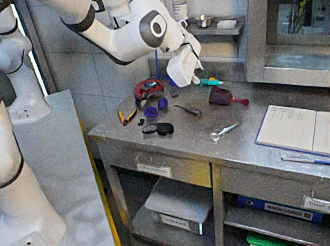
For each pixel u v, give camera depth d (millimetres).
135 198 2034
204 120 1161
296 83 1161
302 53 1400
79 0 588
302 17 4466
